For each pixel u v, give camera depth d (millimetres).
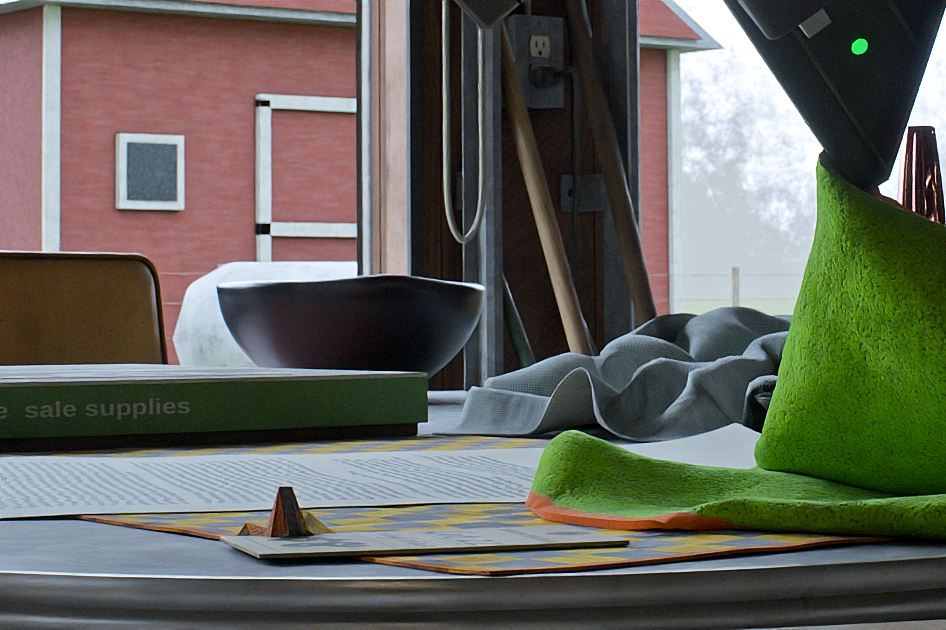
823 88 714
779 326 1378
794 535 663
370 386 1214
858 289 711
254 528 667
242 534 671
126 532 701
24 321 1850
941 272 698
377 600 577
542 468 747
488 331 3367
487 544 639
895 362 706
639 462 743
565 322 3339
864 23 709
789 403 736
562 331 3577
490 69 3394
